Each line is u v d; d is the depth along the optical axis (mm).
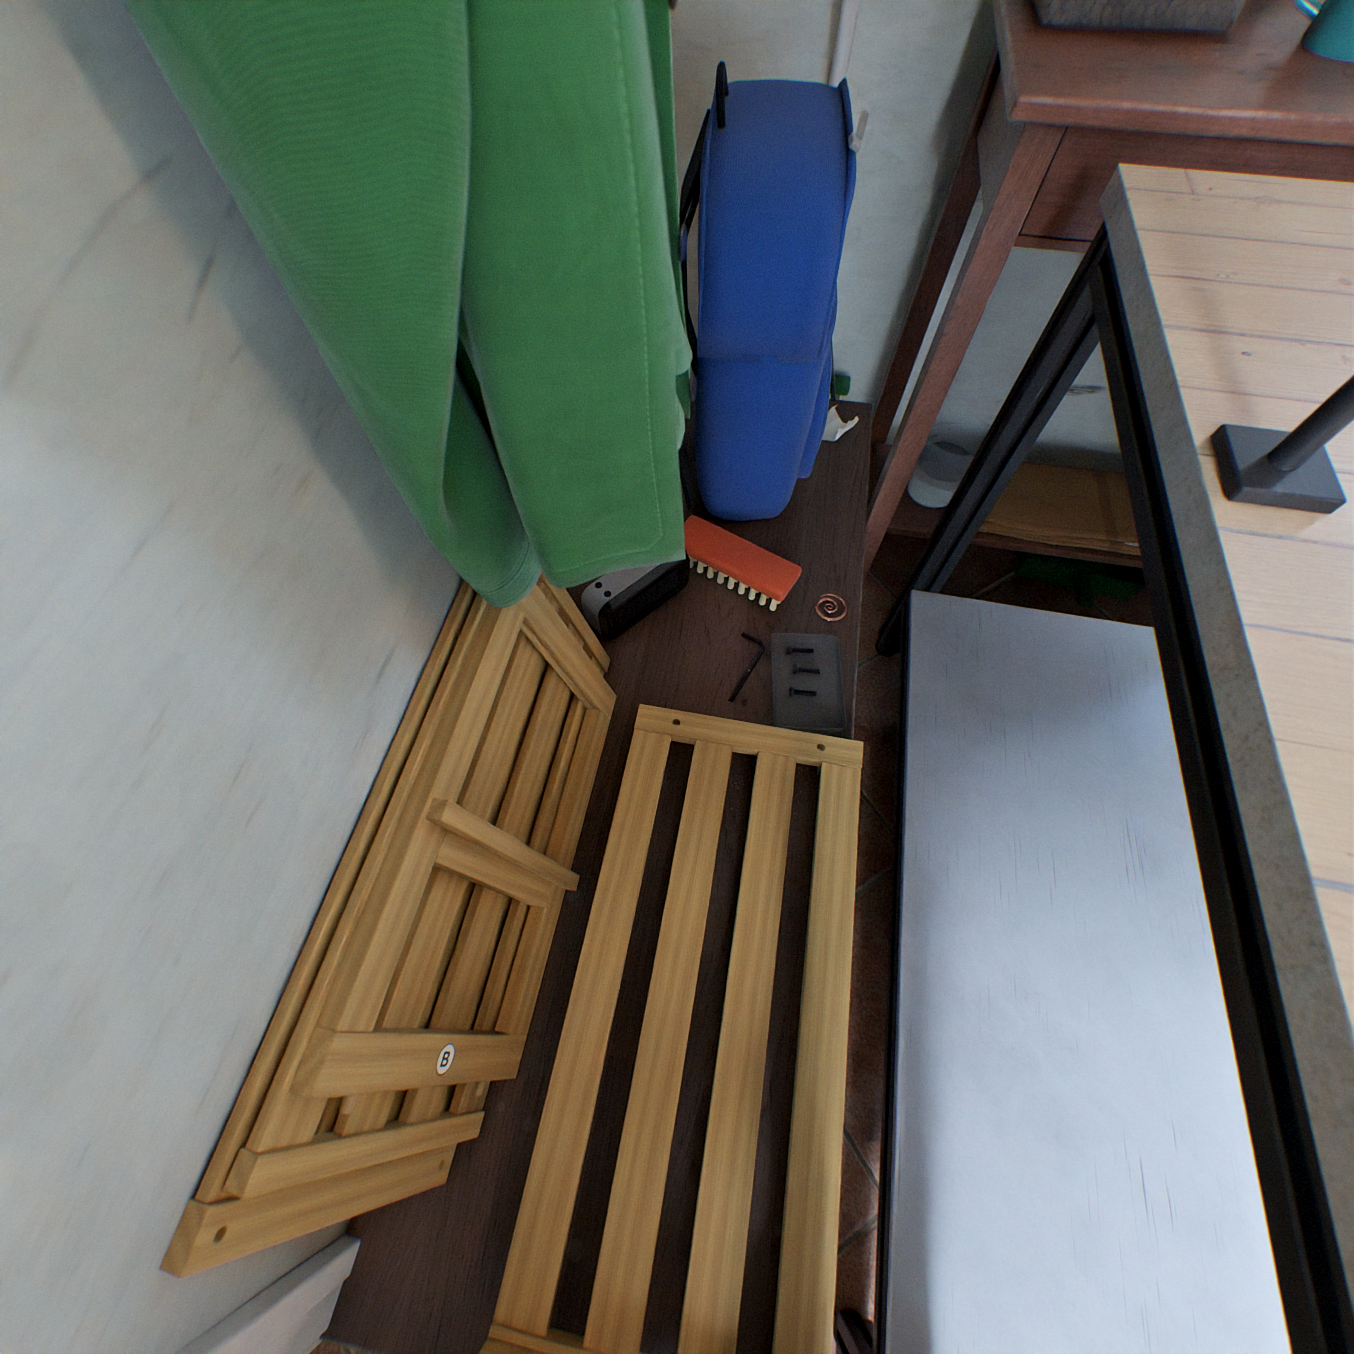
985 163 805
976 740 953
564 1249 473
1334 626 338
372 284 224
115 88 213
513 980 571
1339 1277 246
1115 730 959
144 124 224
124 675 250
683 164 1040
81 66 202
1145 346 482
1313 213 537
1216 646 355
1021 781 922
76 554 225
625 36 200
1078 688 994
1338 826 286
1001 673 1008
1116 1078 745
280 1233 371
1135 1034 767
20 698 215
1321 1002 262
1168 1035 766
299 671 351
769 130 542
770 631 786
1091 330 662
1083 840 880
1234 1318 645
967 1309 650
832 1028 539
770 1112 548
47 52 193
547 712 626
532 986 579
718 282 571
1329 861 279
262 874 349
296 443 321
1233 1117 726
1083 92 606
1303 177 638
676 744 715
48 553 216
